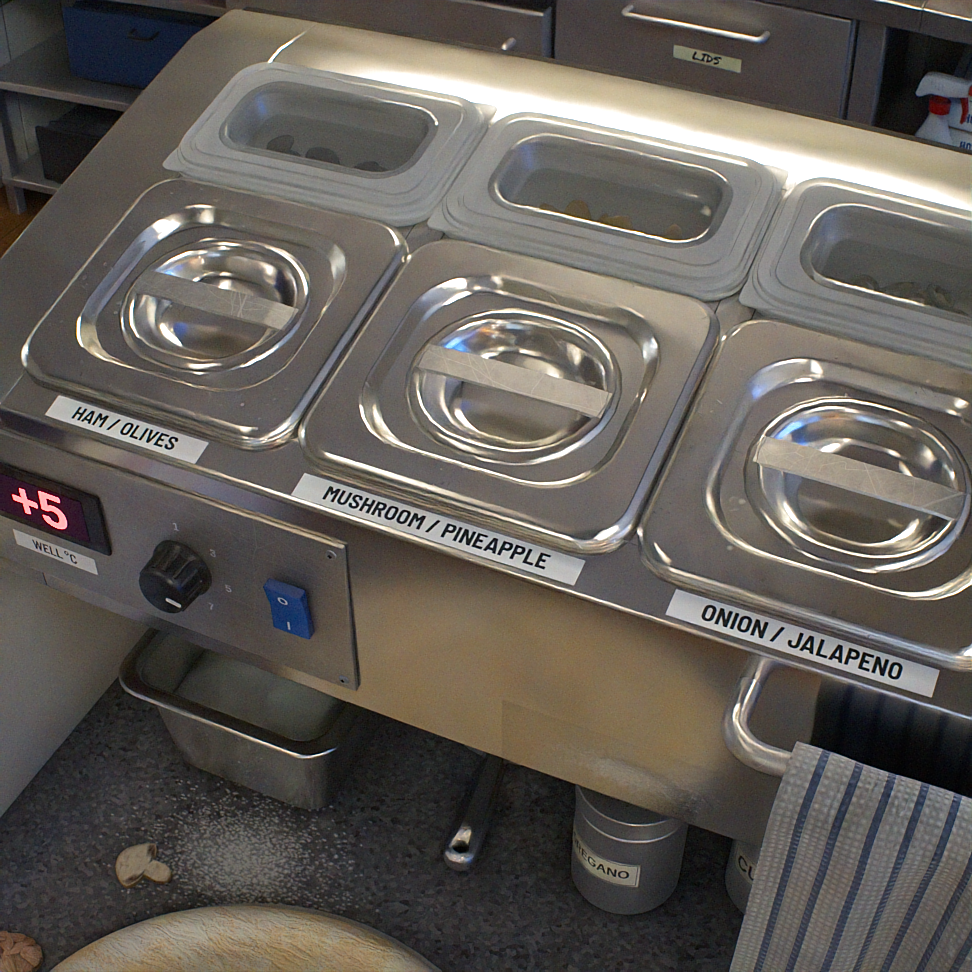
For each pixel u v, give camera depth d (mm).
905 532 661
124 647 1034
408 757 984
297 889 901
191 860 916
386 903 894
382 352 729
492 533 666
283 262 783
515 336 745
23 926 874
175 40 2848
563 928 880
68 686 977
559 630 662
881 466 685
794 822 595
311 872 911
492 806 930
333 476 695
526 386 710
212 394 723
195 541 737
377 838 932
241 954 855
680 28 2117
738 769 668
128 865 907
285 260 783
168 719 928
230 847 924
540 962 861
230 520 714
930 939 609
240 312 762
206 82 895
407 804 953
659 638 637
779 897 633
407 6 2312
